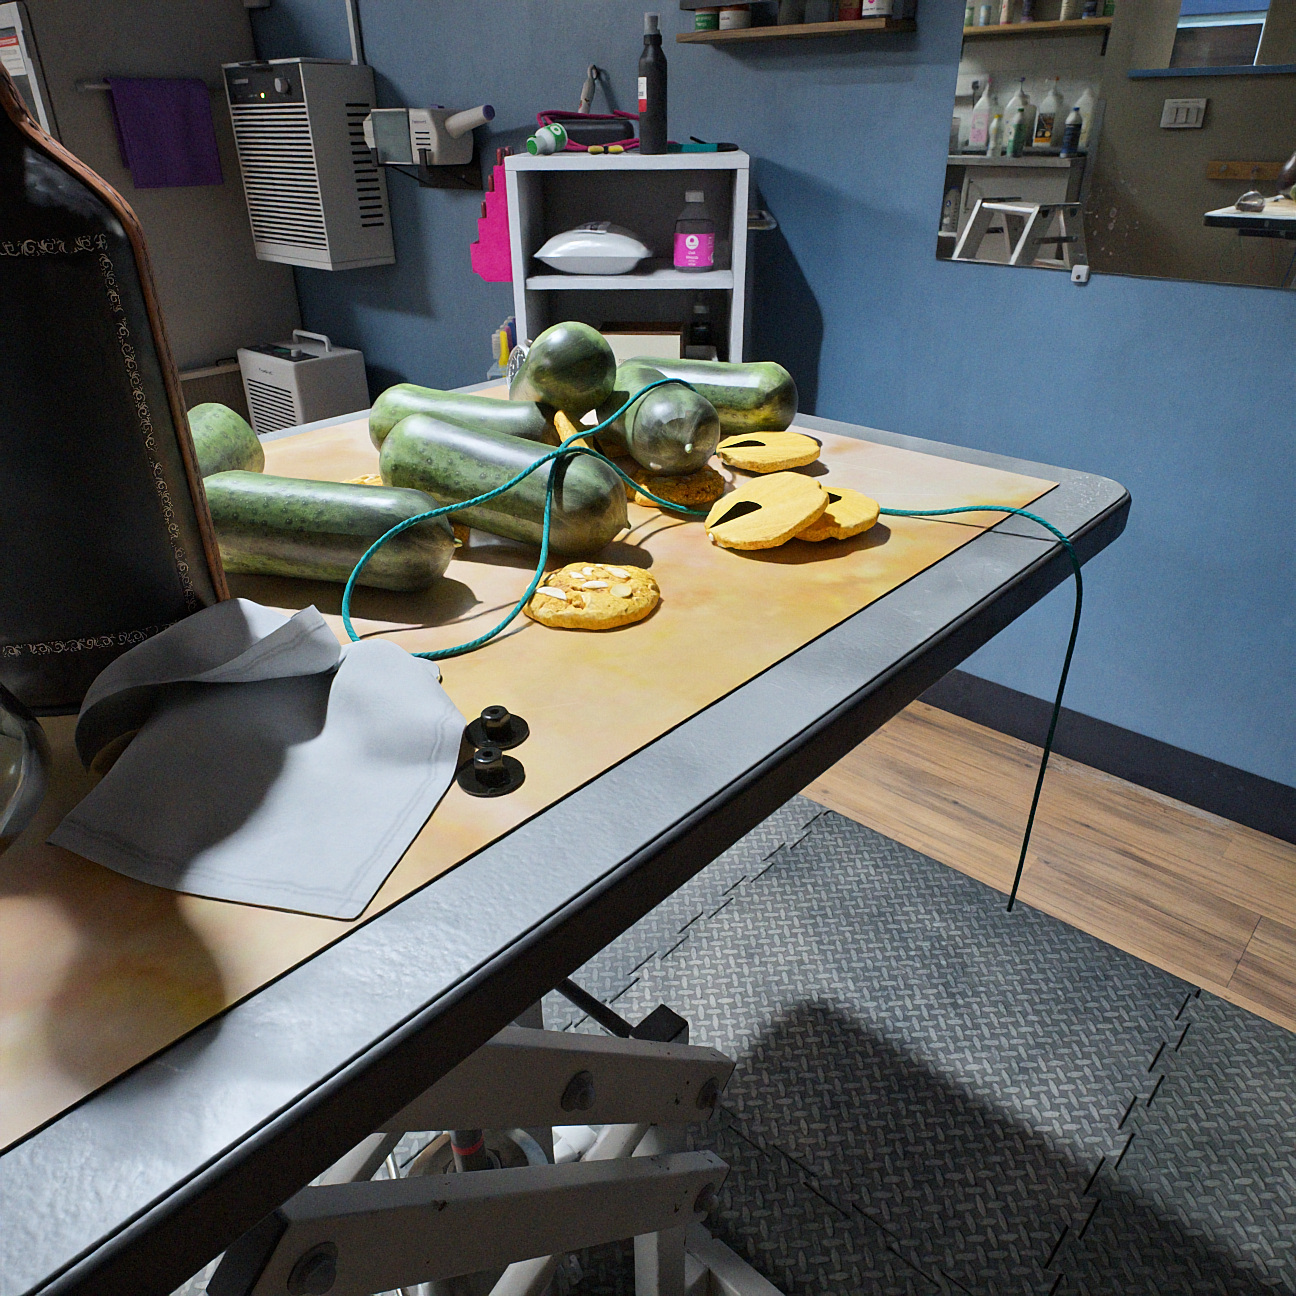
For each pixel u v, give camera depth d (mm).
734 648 437
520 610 456
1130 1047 1291
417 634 452
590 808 339
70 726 386
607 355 599
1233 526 1555
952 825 1713
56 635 372
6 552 354
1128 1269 1043
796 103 1794
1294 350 1418
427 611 473
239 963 276
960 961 1425
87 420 344
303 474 658
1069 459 1691
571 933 299
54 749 372
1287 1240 1069
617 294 2007
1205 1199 1110
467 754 366
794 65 1771
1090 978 1394
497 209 1646
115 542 364
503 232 1663
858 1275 1040
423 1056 265
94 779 354
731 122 1897
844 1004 1358
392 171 2629
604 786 350
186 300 2912
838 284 1867
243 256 2995
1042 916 1503
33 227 315
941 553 530
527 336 1745
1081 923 1503
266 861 312
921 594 488
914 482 632
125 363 346
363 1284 503
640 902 324
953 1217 1094
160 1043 253
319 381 2797
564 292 2009
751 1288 948
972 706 1997
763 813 370
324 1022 260
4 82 318
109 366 342
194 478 387
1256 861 1623
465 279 2586
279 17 2719
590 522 502
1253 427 1488
